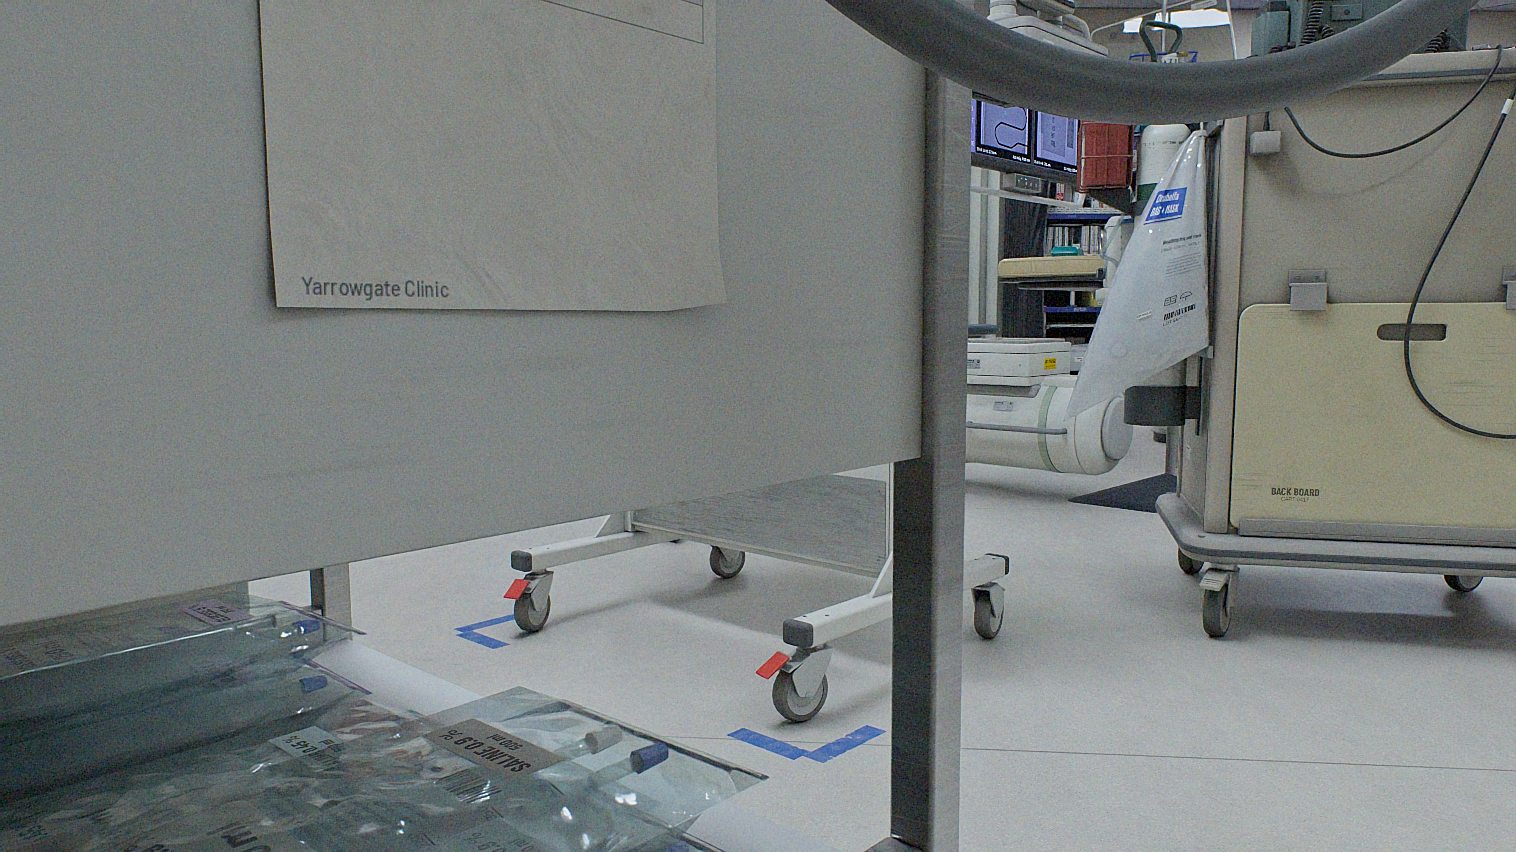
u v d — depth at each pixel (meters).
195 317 0.240
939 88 0.442
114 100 0.225
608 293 0.326
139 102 0.228
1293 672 1.928
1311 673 1.922
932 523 0.464
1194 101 0.118
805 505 2.011
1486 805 1.407
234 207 0.244
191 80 0.236
